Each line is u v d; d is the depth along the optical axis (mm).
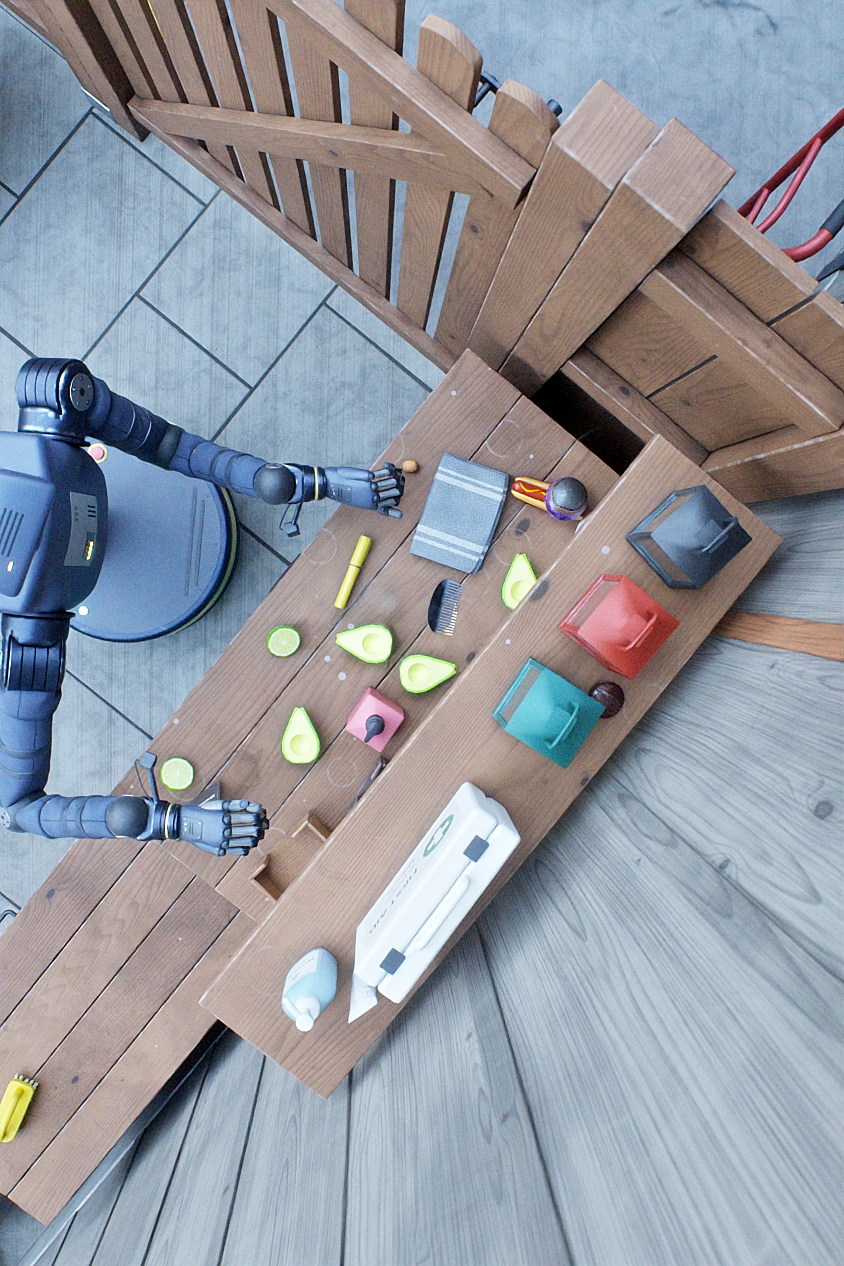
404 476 2025
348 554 2029
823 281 2852
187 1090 2704
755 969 889
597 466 2037
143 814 1763
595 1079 1002
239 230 2883
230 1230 1614
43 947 2452
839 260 2814
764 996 862
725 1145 772
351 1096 1575
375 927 1427
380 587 2035
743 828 1102
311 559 2027
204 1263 1584
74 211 2863
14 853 2956
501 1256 922
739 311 1285
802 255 1756
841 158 2933
